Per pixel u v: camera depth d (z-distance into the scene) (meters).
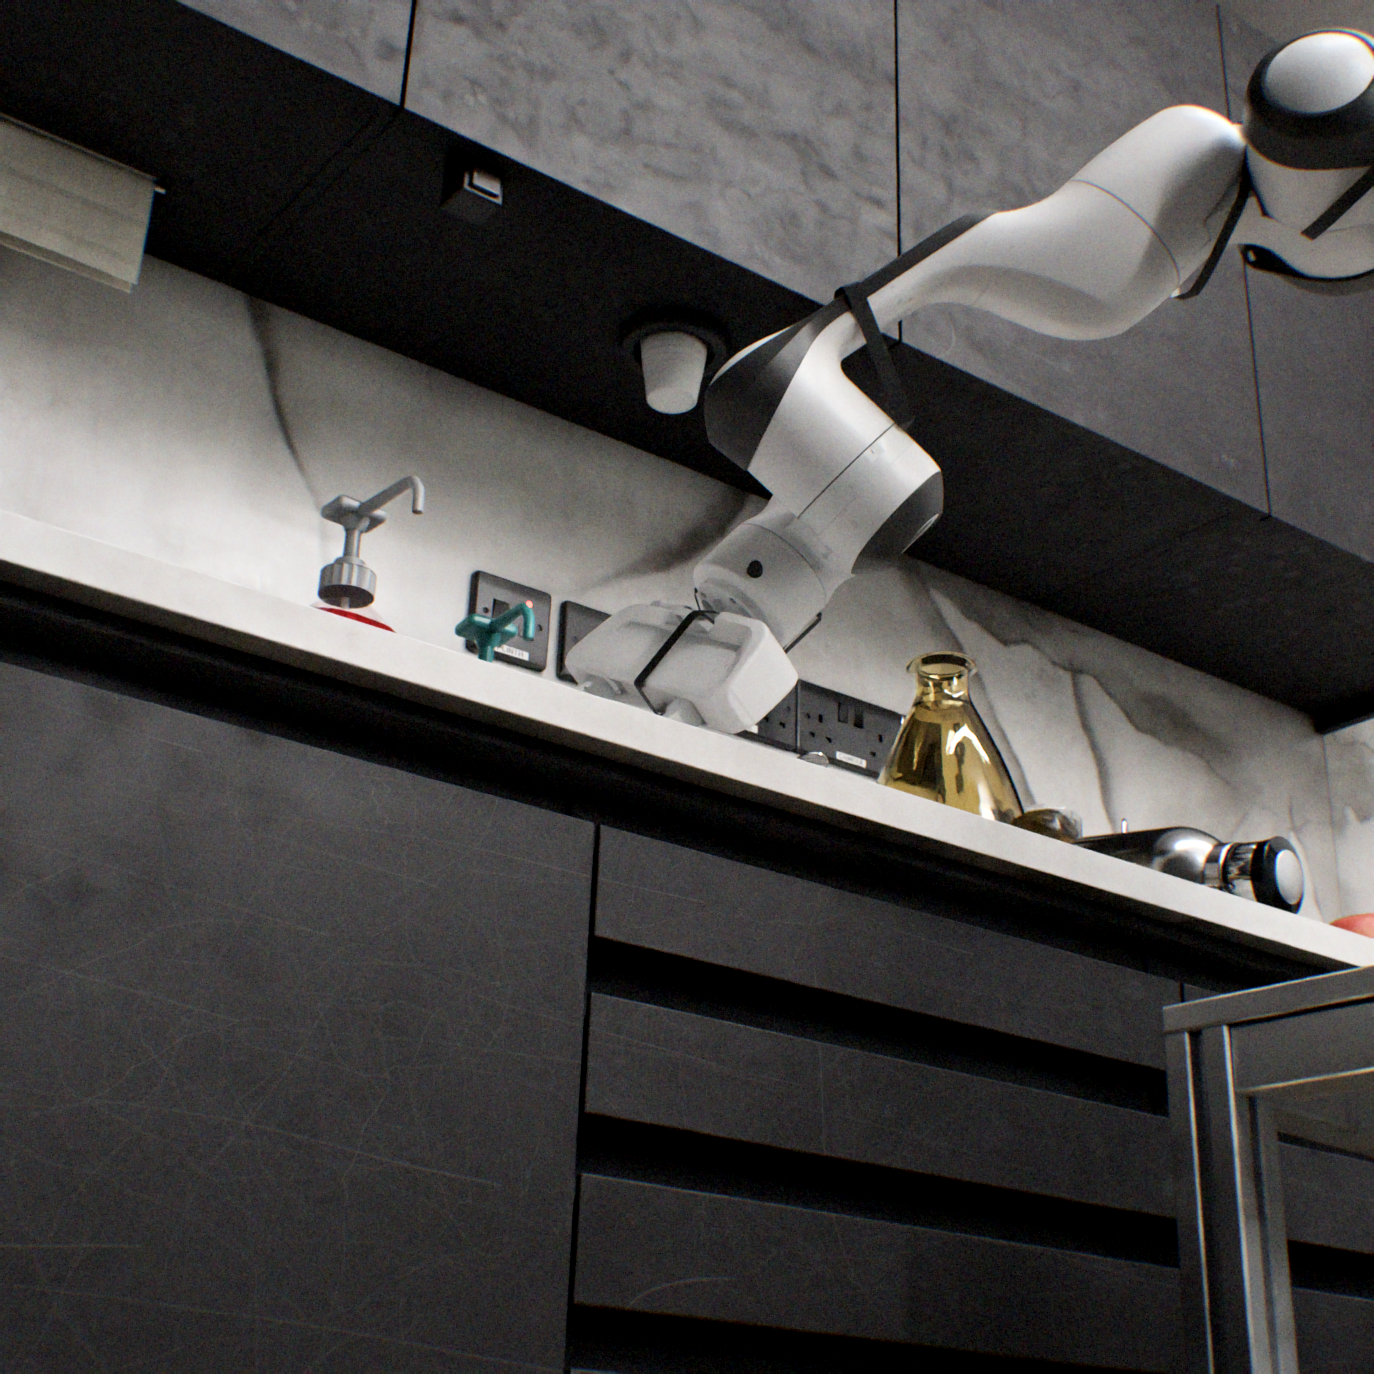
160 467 1.768
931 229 1.965
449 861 1.105
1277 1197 1.047
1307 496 2.214
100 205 1.703
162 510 1.755
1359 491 2.284
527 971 1.112
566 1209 1.077
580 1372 1.049
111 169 1.723
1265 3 3.086
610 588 2.035
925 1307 1.201
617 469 2.095
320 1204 0.994
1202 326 2.201
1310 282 1.445
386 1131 1.029
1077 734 2.399
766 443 1.386
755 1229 1.146
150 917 0.991
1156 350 2.131
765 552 1.444
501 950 1.106
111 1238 0.928
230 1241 0.961
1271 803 2.585
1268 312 2.294
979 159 2.053
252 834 1.039
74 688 1.007
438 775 1.158
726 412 1.386
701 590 1.471
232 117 1.655
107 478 1.734
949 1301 1.214
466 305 1.890
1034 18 2.204
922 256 1.402
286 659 1.081
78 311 1.771
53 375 1.735
